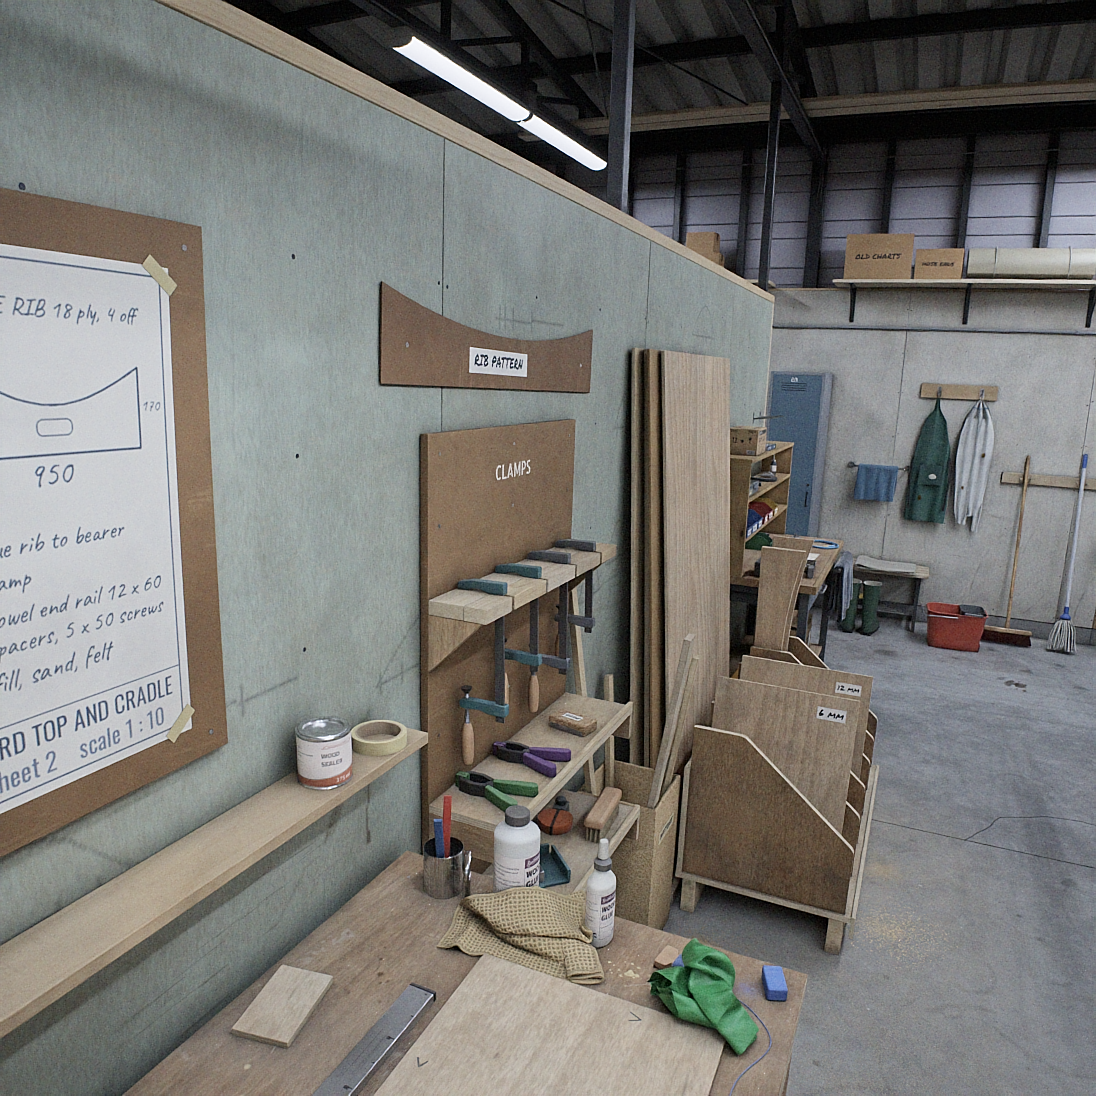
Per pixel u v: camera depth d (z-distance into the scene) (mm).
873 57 4901
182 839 1106
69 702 919
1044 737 4110
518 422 1893
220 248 1057
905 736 4094
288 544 1245
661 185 6414
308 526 1282
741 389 4027
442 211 1510
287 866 1327
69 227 851
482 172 1620
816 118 5400
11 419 821
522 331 1857
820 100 4715
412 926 1396
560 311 2028
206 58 995
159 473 997
